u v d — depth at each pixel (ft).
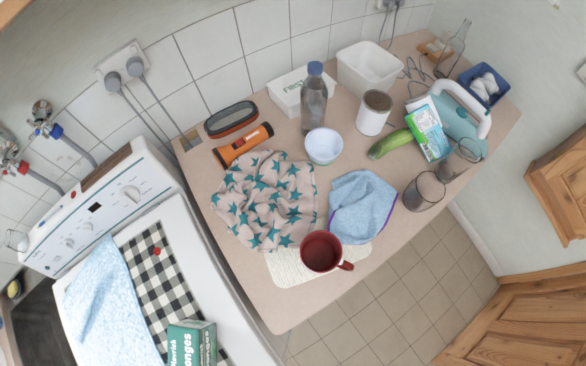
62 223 1.293
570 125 1.570
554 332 1.550
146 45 1.247
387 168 1.937
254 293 1.571
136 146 1.467
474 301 3.919
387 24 2.450
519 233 3.123
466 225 4.447
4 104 0.658
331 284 1.588
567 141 1.623
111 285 1.444
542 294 2.474
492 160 3.161
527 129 2.282
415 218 1.759
